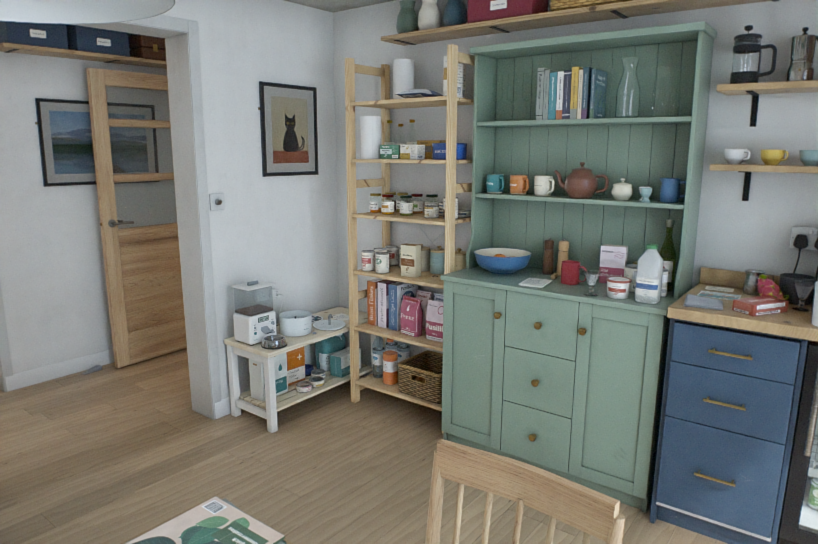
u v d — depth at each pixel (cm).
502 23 272.3
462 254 313.6
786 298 215.0
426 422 325.0
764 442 203.3
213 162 307.2
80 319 393.0
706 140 245.8
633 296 242.2
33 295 367.7
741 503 211.0
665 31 226.0
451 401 293.1
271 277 347.7
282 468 276.7
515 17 267.8
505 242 308.1
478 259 286.1
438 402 314.8
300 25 341.2
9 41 323.7
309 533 229.1
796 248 228.4
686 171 249.2
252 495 254.5
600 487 254.0
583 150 275.2
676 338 216.5
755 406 203.4
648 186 259.9
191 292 319.2
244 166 322.9
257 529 109.6
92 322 399.7
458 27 286.5
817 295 188.8
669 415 222.4
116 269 392.1
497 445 279.8
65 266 381.2
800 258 231.5
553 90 261.4
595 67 265.6
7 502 245.7
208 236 309.7
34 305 368.8
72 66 369.0
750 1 225.0
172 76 299.1
